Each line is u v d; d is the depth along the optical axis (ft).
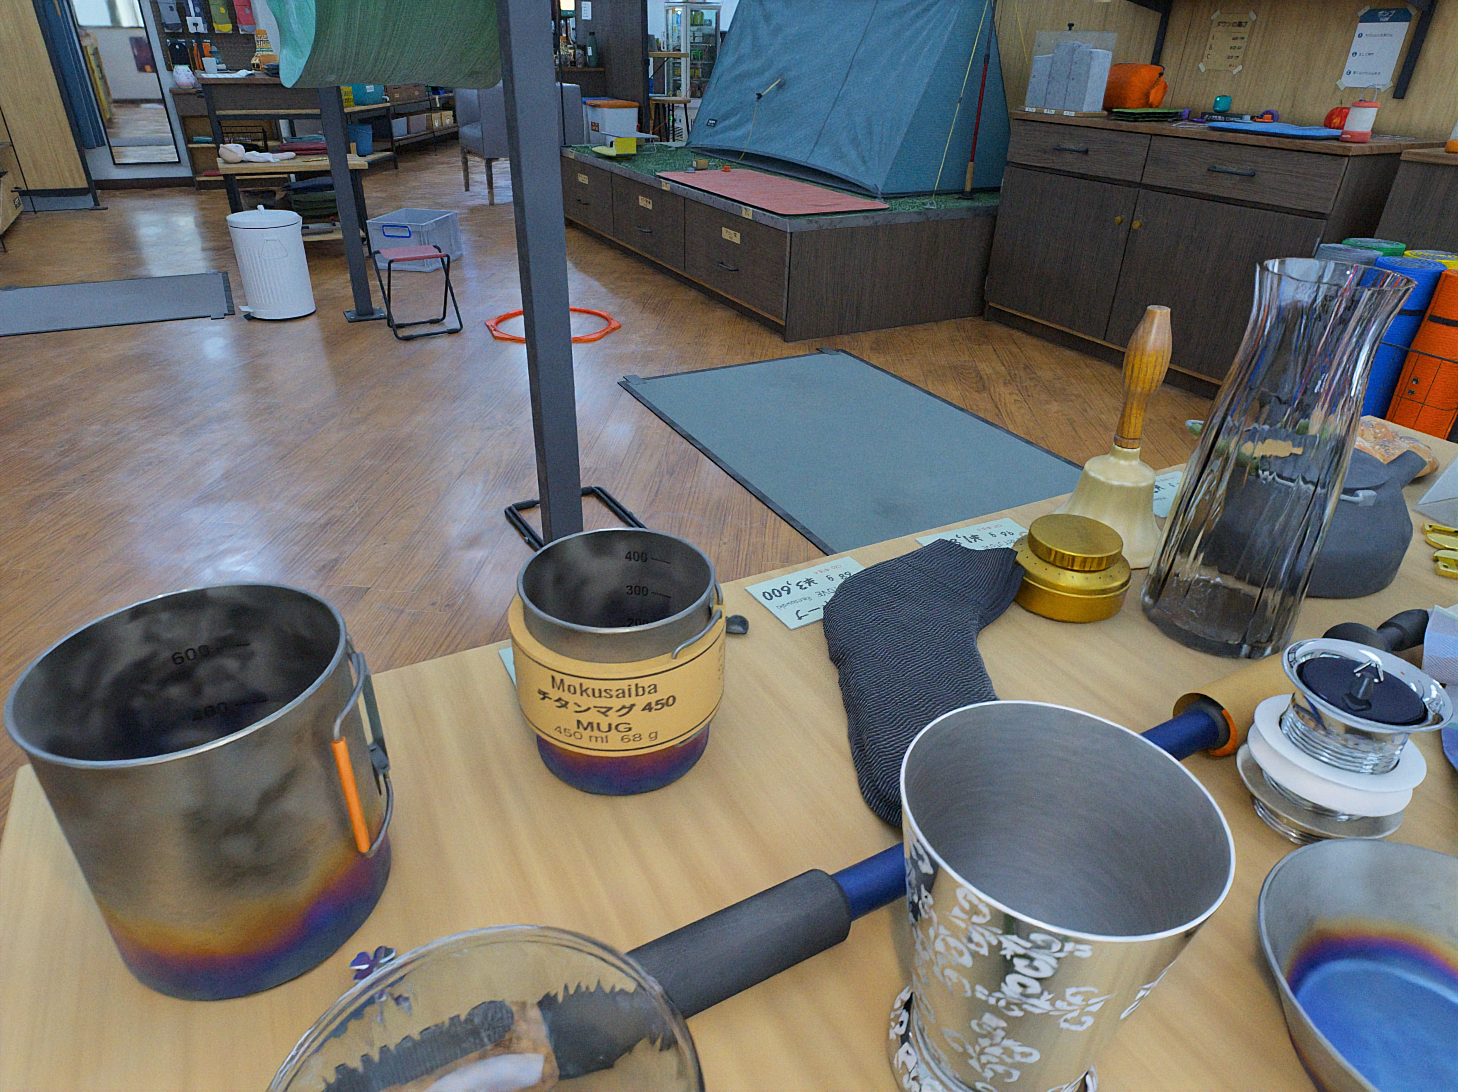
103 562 6.344
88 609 5.832
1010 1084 0.849
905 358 10.830
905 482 7.746
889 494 7.534
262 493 7.335
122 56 19.531
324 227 15.004
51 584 6.082
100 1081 0.942
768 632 1.681
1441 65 8.532
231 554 6.477
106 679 1.061
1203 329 9.486
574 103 19.606
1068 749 0.925
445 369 10.121
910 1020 0.976
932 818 0.932
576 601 1.424
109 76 19.578
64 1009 1.010
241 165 13.713
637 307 12.606
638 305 12.700
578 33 23.229
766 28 15.384
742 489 7.589
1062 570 1.701
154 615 1.085
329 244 15.847
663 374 10.129
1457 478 2.150
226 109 14.408
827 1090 0.950
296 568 6.328
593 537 1.386
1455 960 1.056
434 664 1.574
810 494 7.502
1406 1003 1.048
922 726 1.387
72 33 18.785
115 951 1.074
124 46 19.474
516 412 9.020
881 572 1.778
